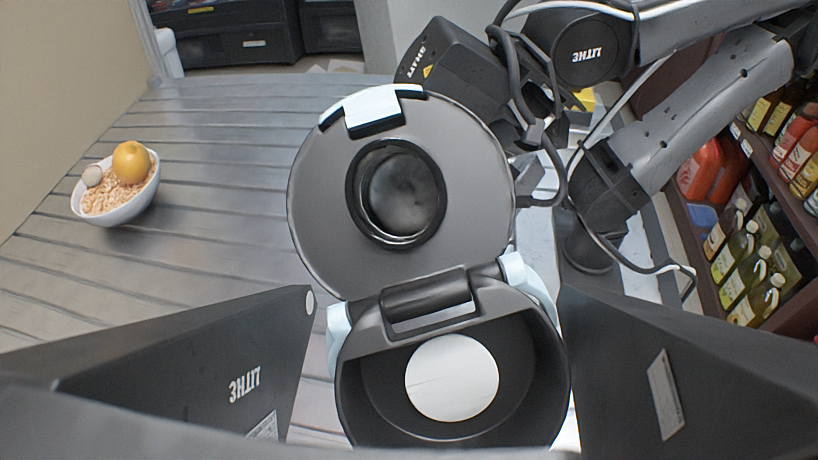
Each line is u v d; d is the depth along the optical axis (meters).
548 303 0.119
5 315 0.466
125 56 0.809
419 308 0.112
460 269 0.119
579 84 0.291
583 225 0.451
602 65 0.281
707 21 0.252
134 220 0.592
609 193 0.372
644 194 0.382
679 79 1.523
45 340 0.441
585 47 0.269
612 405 0.076
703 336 0.052
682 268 0.463
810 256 0.961
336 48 2.682
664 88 1.679
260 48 2.594
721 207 1.504
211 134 0.743
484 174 0.122
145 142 0.754
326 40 2.816
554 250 0.504
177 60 1.174
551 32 0.268
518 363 0.125
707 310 1.277
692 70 1.402
